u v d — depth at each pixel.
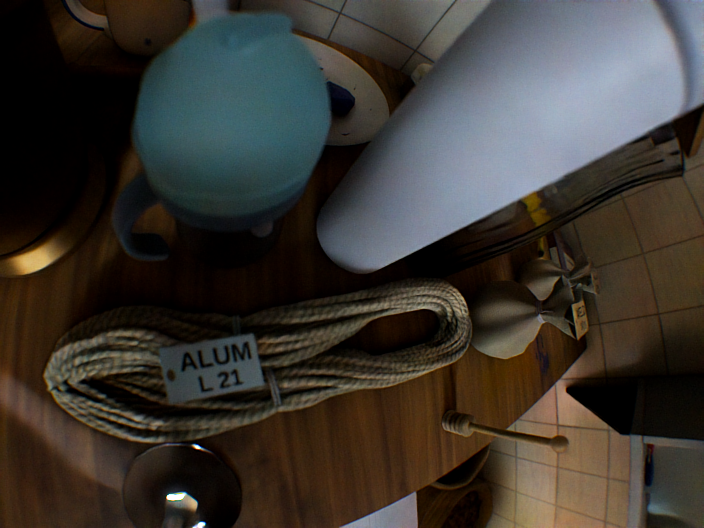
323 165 0.205
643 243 0.359
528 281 0.282
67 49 0.100
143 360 0.091
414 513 0.274
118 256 0.110
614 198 0.416
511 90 0.051
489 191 0.081
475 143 0.068
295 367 0.128
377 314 0.161
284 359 0.126
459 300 0.200
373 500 0.139
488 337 0.195
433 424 0.184
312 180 0.194
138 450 0.086
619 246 0.411
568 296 0.153
